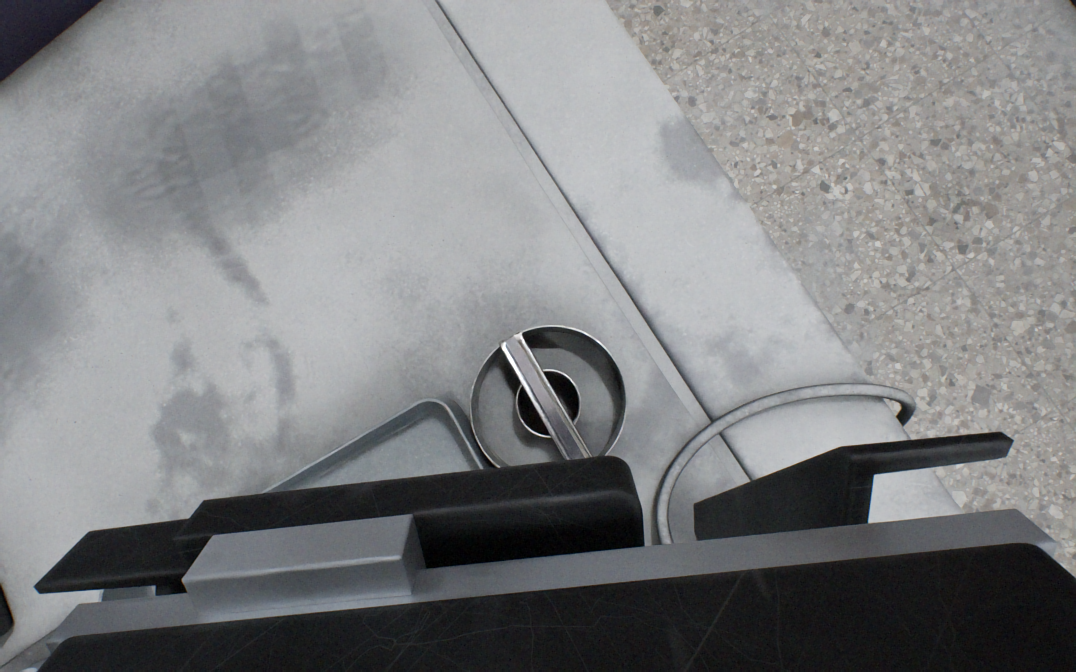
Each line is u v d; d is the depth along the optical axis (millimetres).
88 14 349
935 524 58
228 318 326
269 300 325
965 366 1055
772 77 1127
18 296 336
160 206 335
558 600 55
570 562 60
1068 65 1087
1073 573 1013
